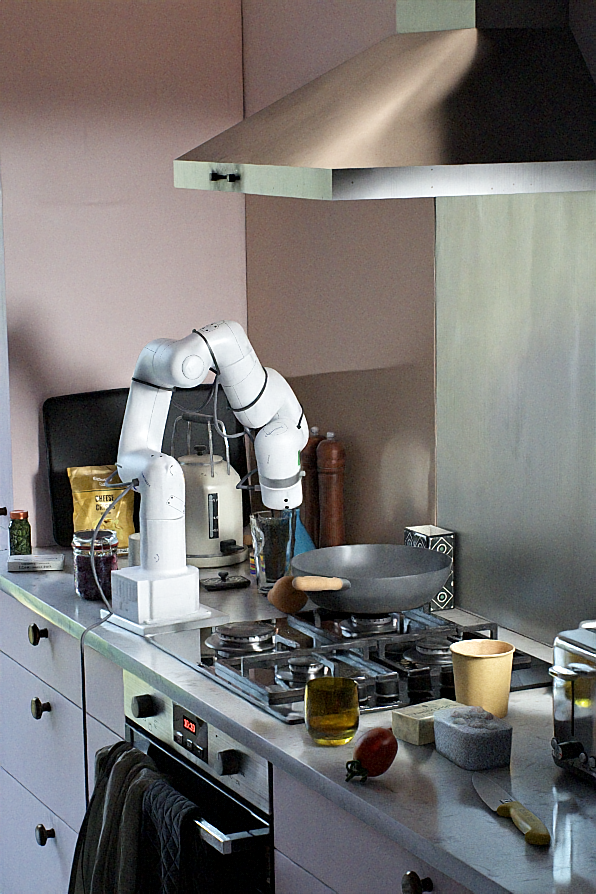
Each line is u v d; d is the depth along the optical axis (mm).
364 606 3671
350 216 4187
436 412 3945
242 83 4592
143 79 4496
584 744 2910
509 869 2613
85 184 4473
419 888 2743
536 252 3591
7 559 4415
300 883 3138
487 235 3730
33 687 4208
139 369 3894
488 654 3299
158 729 3598
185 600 3822
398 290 4034
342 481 4254
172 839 3401
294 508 3997
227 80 4576
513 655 3563
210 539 4296
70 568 4321
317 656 3426
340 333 4267
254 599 4032
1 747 4435
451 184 3207
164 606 3801
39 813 4240
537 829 2697
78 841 3634
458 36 3382
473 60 3336
